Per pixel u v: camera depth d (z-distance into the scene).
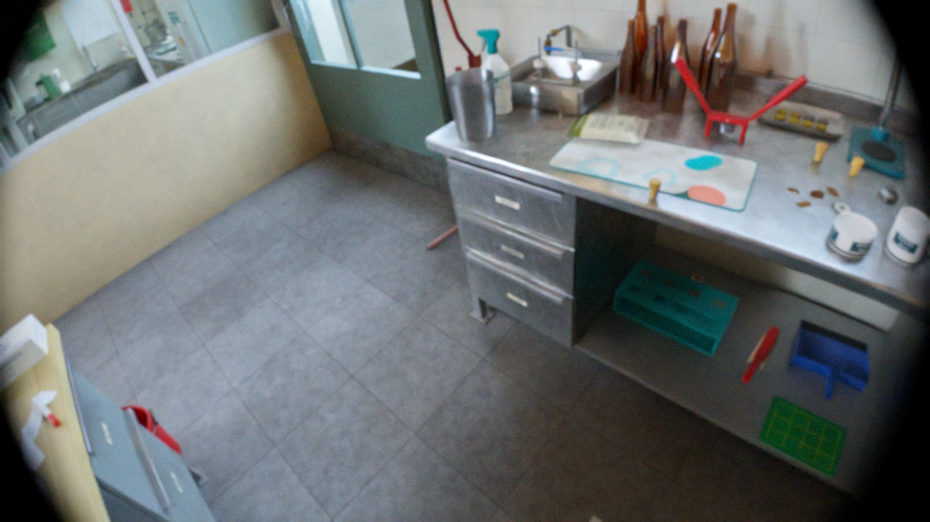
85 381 1.055
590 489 1.286
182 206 2.812
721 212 0.842
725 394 1.257
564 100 1.263
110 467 0.838
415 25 2.021
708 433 1.343
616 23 1.424
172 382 1.880
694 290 1.586
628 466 1.317
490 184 1.264
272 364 1.879
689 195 0.894
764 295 1.506
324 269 2.330
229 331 2.081
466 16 1.850
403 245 2.377
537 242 1.237
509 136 1.237
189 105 2.620
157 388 1.864
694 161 0.987
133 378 1.932
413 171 2.808
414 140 2.595
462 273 2.127
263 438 1.601
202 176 2.847
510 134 1.246
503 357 1.717
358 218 2.658
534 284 1.382
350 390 1.714
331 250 2.452
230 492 1.445
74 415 0.796
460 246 2.290
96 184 2.359
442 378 1.689
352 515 1.338
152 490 0.960
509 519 1.260
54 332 0.999
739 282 1.574
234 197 3.075
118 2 2.122
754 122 1.091
